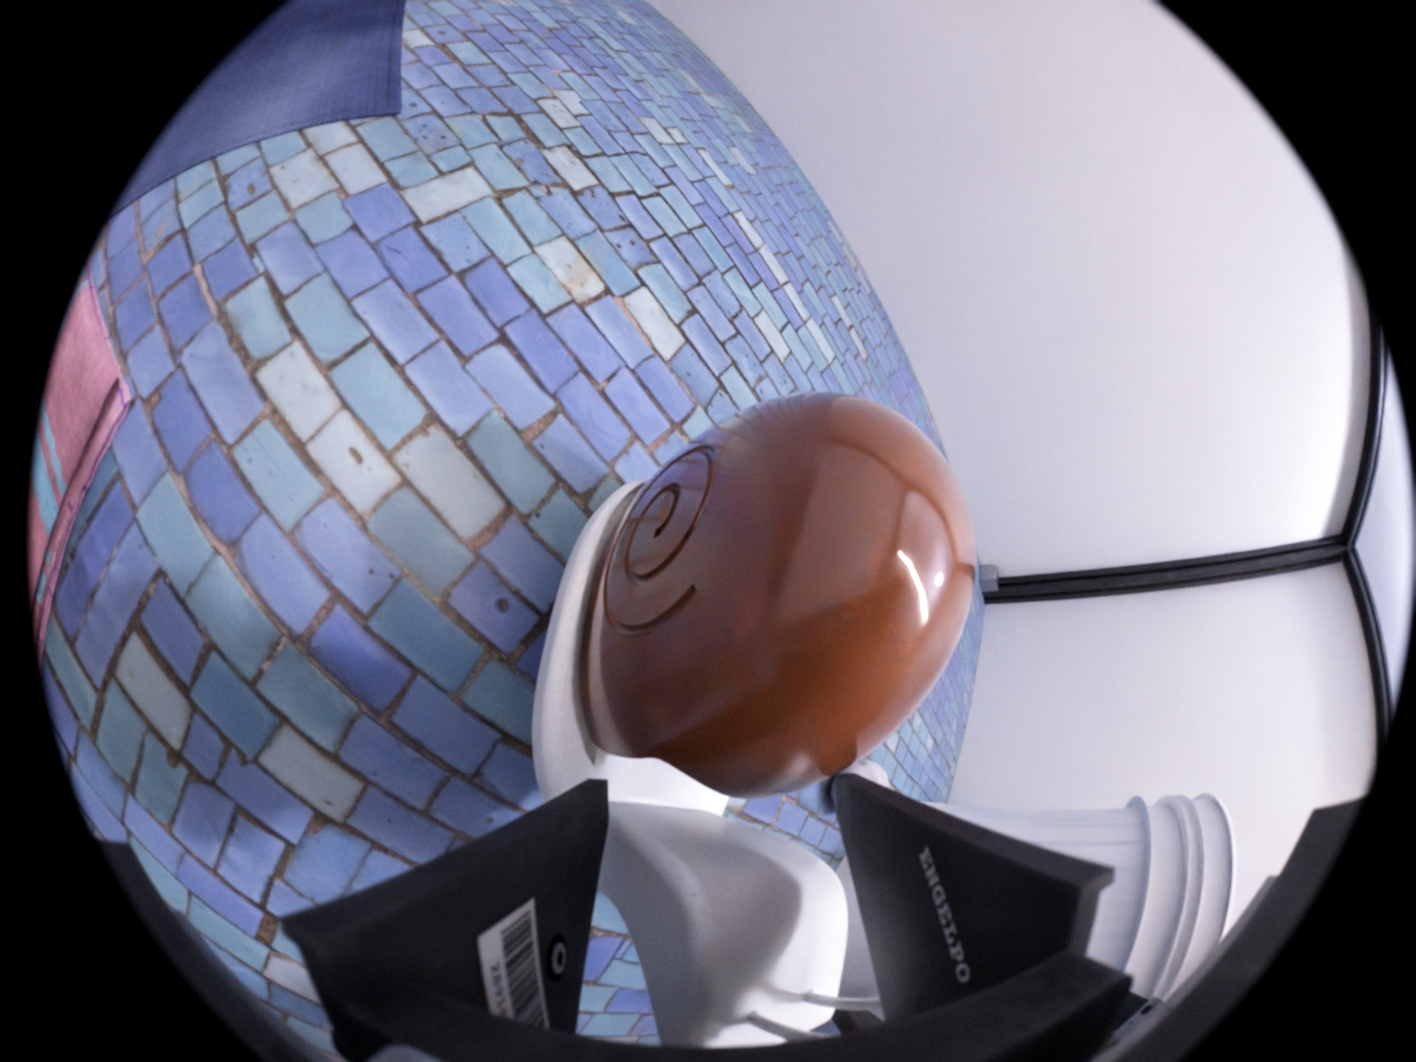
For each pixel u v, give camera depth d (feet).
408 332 0.392
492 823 0.409
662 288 0.709
